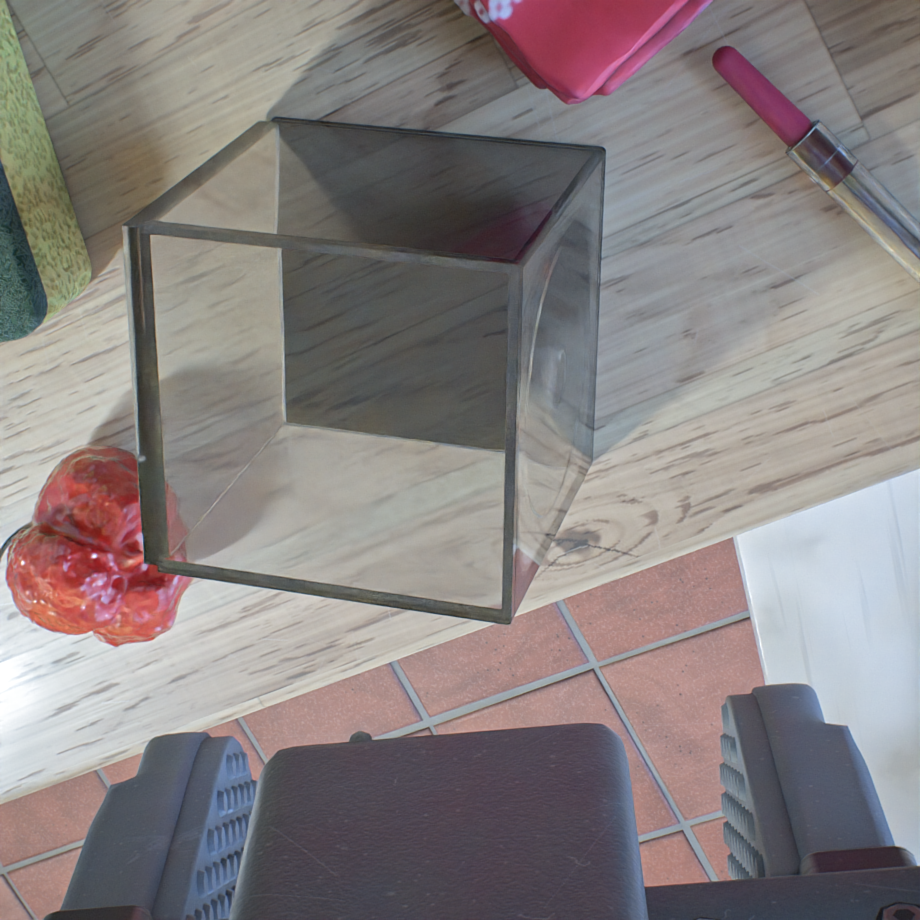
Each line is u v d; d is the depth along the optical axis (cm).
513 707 161.0
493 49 43.4
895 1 40.6
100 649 53.2
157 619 48.5
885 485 56.1
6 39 45.6
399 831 16.0
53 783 55.6
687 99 42.7
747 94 41.4
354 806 16.4
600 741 17.0
